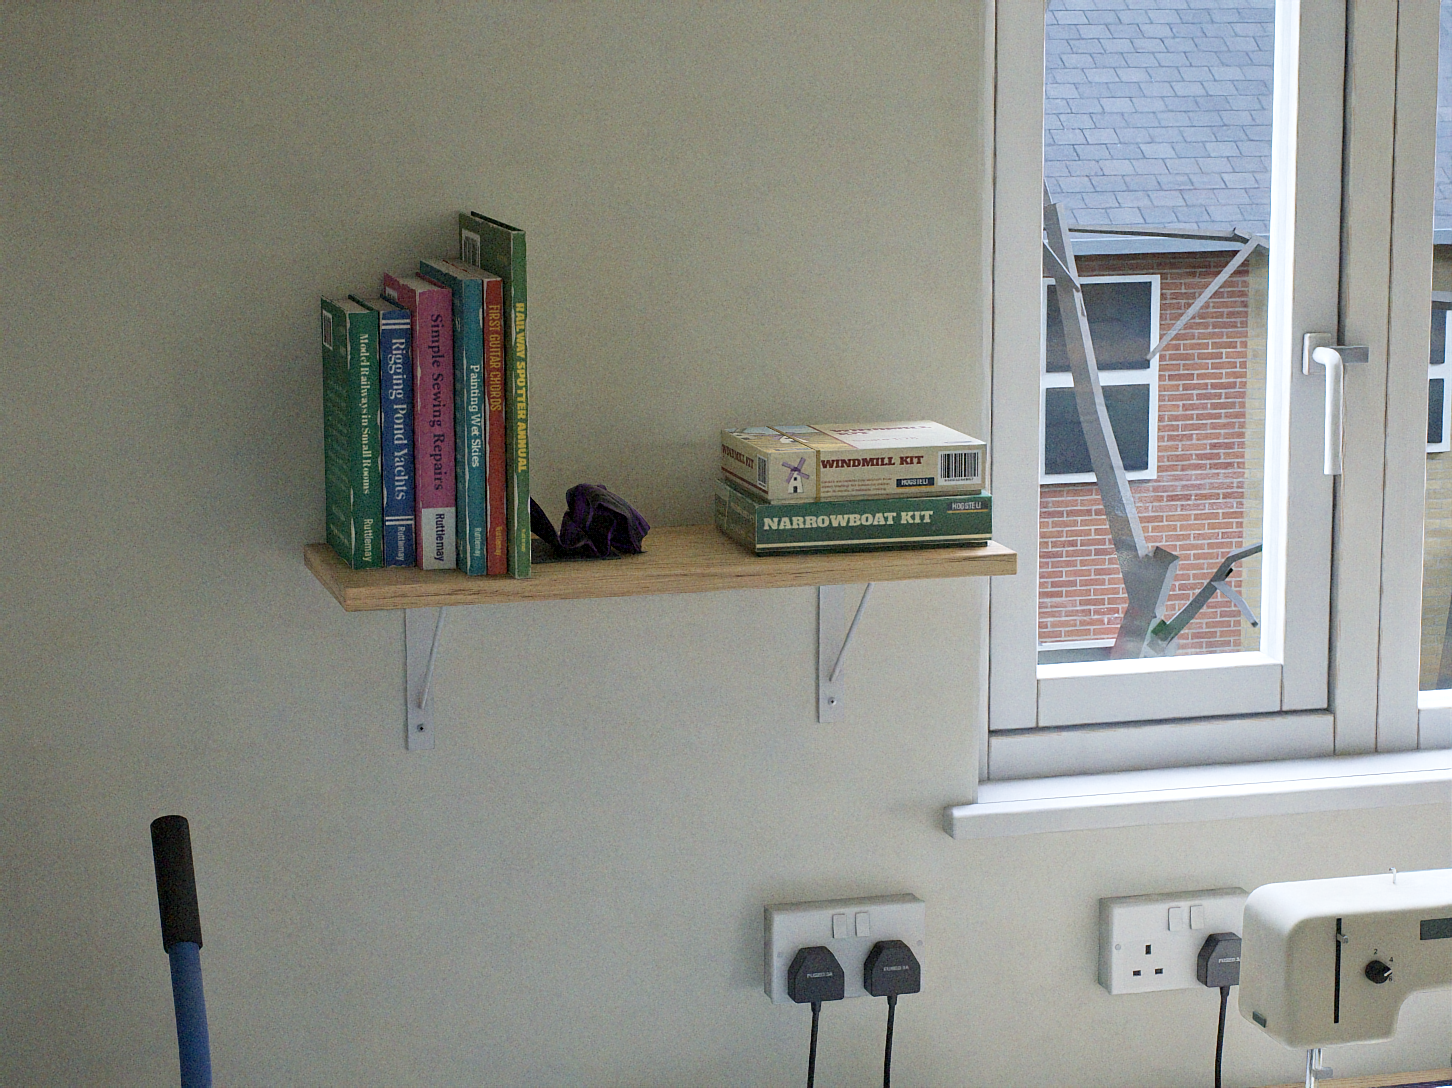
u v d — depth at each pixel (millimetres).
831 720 3198
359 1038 3133
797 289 3125
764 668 3177
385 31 2987
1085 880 3299
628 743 3154
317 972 3112
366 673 3078
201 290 2982
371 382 2893
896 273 3147
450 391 2894
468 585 2862
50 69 2917
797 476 2959
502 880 3144
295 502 3035
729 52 3071
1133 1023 3338
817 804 3213
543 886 3155
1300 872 3359
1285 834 3348
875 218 3133
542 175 3045
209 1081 2818
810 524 2971
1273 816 3341
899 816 3237
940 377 3175
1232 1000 3363
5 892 3025
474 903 3141
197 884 3069
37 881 3030
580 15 3030
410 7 2989
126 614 3012
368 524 2913
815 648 3187
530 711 3124
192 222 2970
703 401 3119
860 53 3103
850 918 3201
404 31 2991
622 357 3092
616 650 3136
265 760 3067
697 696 3164
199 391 2996
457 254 3036
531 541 3037
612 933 3181
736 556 2972
